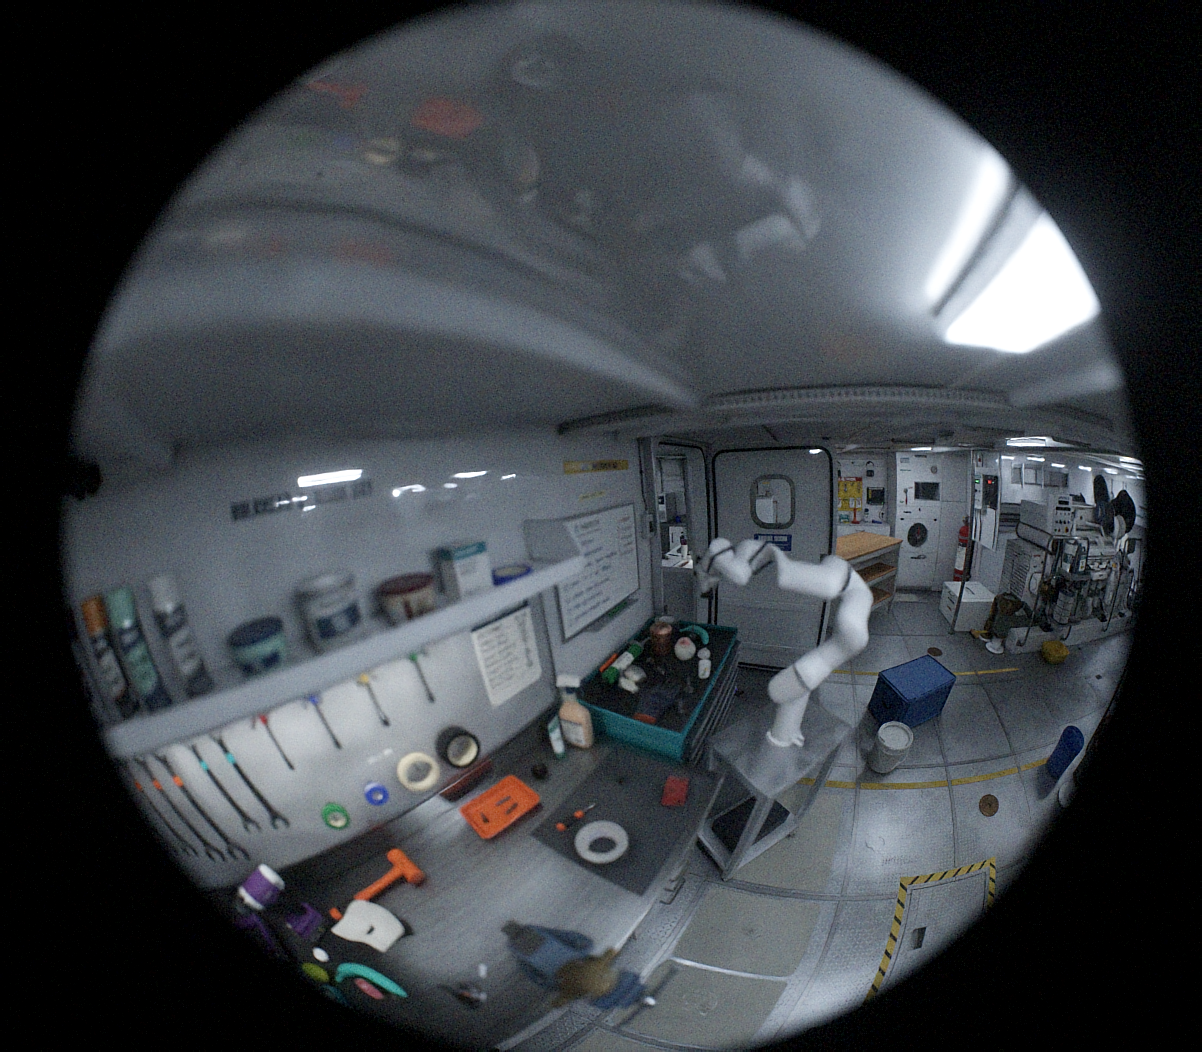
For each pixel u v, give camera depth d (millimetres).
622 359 432
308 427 416
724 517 2413
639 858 480
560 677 889
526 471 924
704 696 995
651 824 582
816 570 665
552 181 110
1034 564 1025
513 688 852
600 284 243
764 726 907
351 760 430
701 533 2513
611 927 292
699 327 345
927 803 618
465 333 236
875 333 276
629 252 194
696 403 738
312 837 272
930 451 2392
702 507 2469
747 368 510
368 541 550
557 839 548
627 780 748
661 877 418
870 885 389
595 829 547
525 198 122
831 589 623
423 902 288
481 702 772
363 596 536
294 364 222
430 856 436
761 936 394
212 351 108
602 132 74
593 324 325
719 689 1062
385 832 432
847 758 1243
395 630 424
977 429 603
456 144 66
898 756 954
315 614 353
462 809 601
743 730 915
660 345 409
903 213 71
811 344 362
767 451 2125
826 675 660
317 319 131
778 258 181
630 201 133
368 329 173
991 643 1351
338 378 308
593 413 907
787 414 918
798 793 1147
